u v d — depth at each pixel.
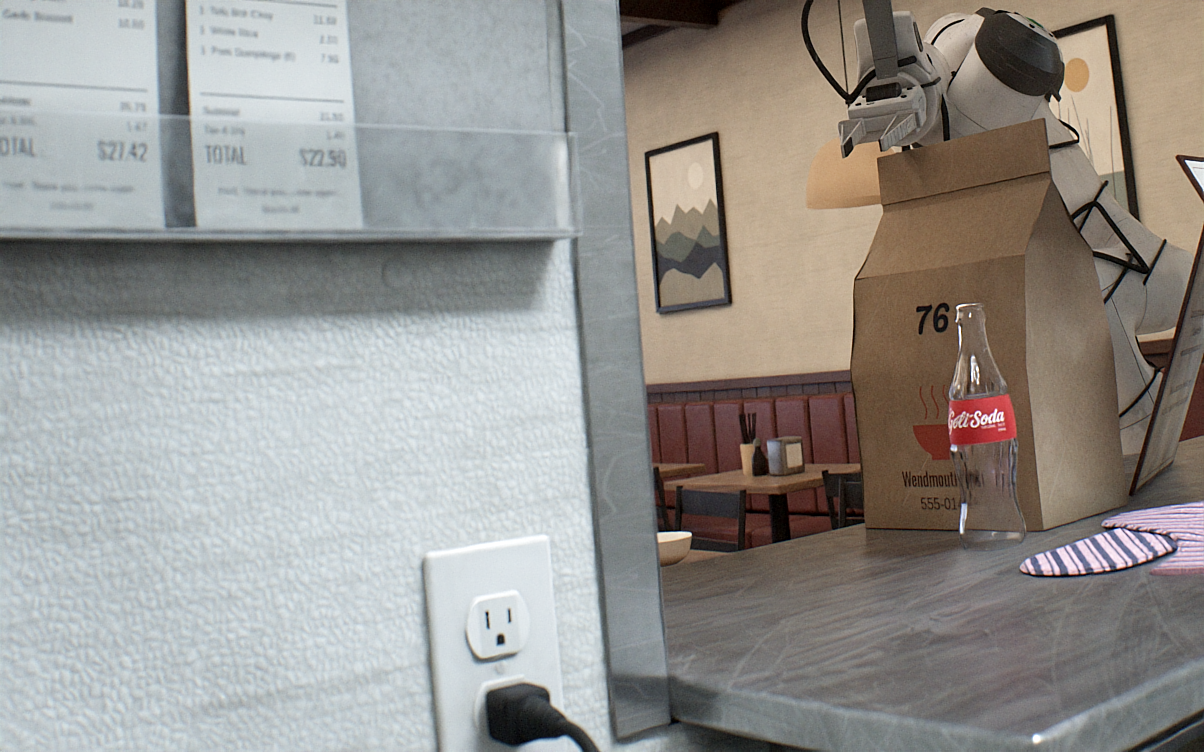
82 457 0.527
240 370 0.583
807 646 0.736
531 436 0.674
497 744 0.617
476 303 0.670
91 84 0.548
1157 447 1.238
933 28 1.787
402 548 0.615
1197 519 0.953
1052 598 0.788
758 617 0.833
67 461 0.522
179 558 0.545
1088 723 0.538
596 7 0.751
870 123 1.349
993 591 0.834
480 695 0.616
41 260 0.533
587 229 0.718
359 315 0.627
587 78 0.738
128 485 0.538
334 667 0.580
